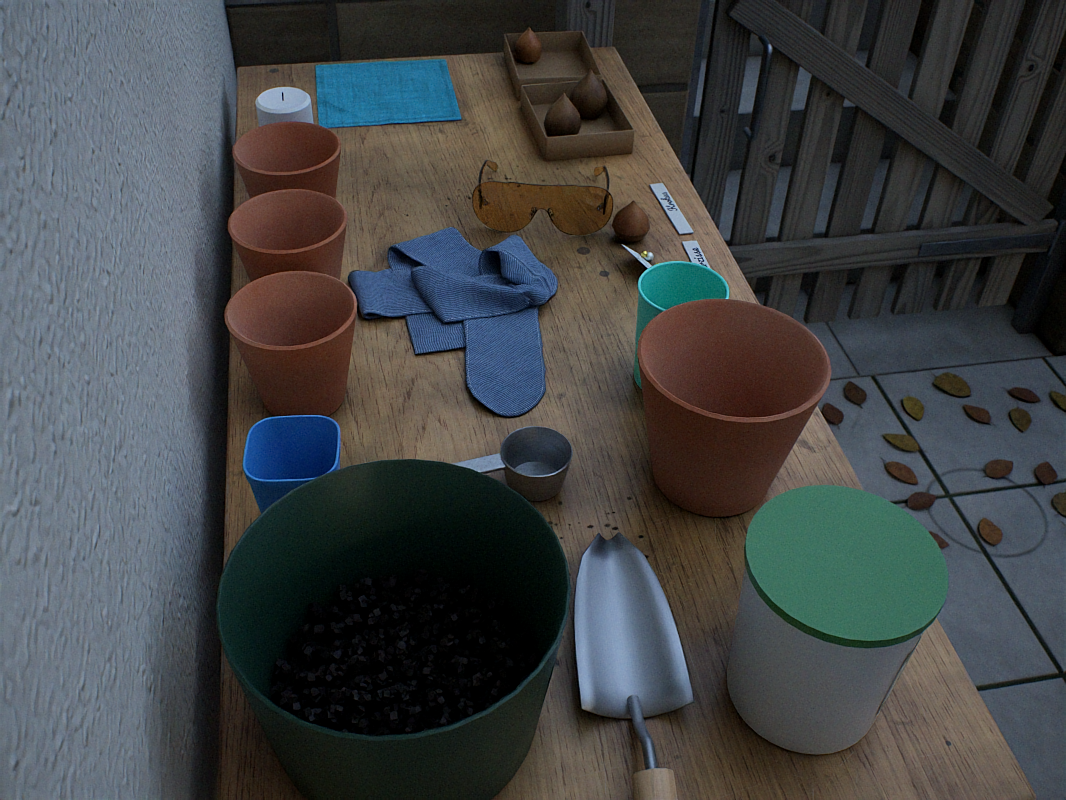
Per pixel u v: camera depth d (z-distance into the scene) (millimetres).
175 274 839
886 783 676
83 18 607
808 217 2112
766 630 631
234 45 1572
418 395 931
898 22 1866
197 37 1155
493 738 588
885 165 2653
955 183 2124
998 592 1870
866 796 669
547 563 661
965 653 1774
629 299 1043
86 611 485
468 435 896
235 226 954
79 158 563
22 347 432
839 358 2330
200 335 941
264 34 1570
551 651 586
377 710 698
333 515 697
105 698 501
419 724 666
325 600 728
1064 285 2308
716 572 797
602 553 787
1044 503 2031
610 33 1525
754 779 675
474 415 915
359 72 1383
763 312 830
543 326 1007
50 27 531
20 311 435
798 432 776
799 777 677
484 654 718
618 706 707
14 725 377
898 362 2326
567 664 734
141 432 647
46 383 461
